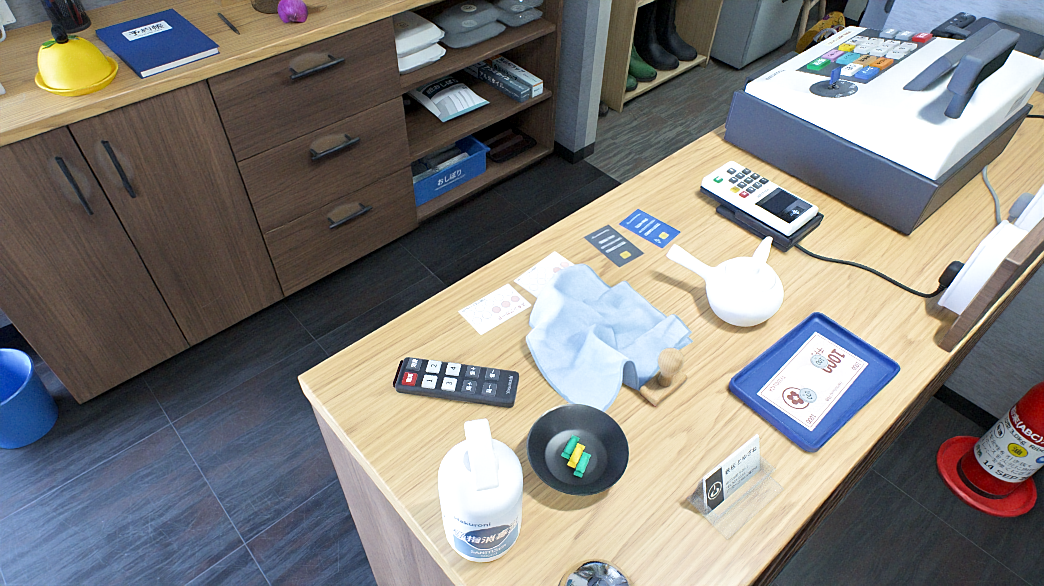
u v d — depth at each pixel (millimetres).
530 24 2286
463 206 2526
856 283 1009
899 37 1217
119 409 1901
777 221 1041
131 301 1763
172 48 1552
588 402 857
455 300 978
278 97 1714
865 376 885
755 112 1176
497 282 1004
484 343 924
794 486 783
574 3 2282
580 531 743
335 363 898
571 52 2406
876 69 1115
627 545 733
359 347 917
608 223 1099
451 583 749
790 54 1321
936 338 938
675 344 911
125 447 1819
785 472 795
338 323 2124
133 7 1729
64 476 1761
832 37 1274
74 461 1790
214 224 1797
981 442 1704
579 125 2590
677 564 719
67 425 1865
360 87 1862
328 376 883
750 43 3109
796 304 979
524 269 1024
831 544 1654
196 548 1633
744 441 823
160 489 1737
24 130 1369
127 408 1903
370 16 1743
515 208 2521
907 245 1068
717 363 904
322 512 1696
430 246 2373
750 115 1186
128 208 1617
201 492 1731
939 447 1842
